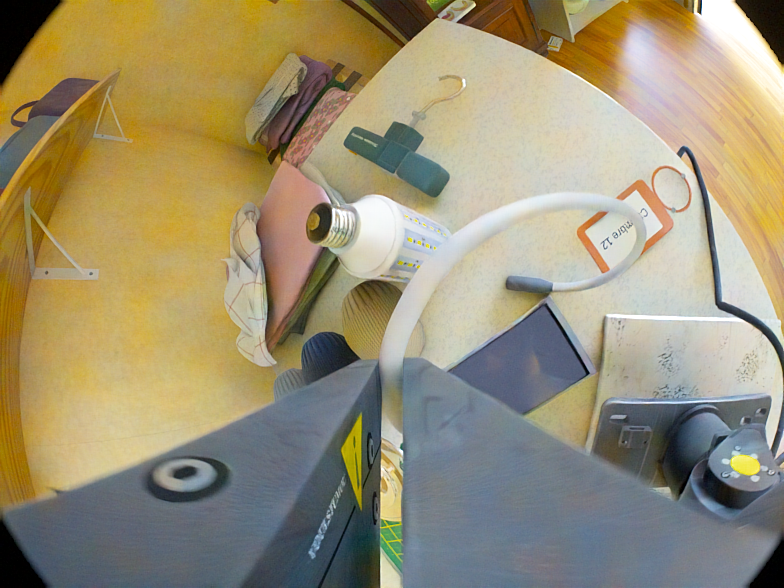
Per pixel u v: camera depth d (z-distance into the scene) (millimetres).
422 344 256
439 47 255
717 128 373
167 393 283
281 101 598
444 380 55
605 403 164
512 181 223
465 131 245
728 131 337
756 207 322
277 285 332
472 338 246
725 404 95
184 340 351
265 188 806
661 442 128
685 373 129
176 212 476
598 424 164
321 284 317
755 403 72
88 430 160
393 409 90
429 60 264
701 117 411
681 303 143
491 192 234
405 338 80
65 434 127
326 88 625
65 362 171
